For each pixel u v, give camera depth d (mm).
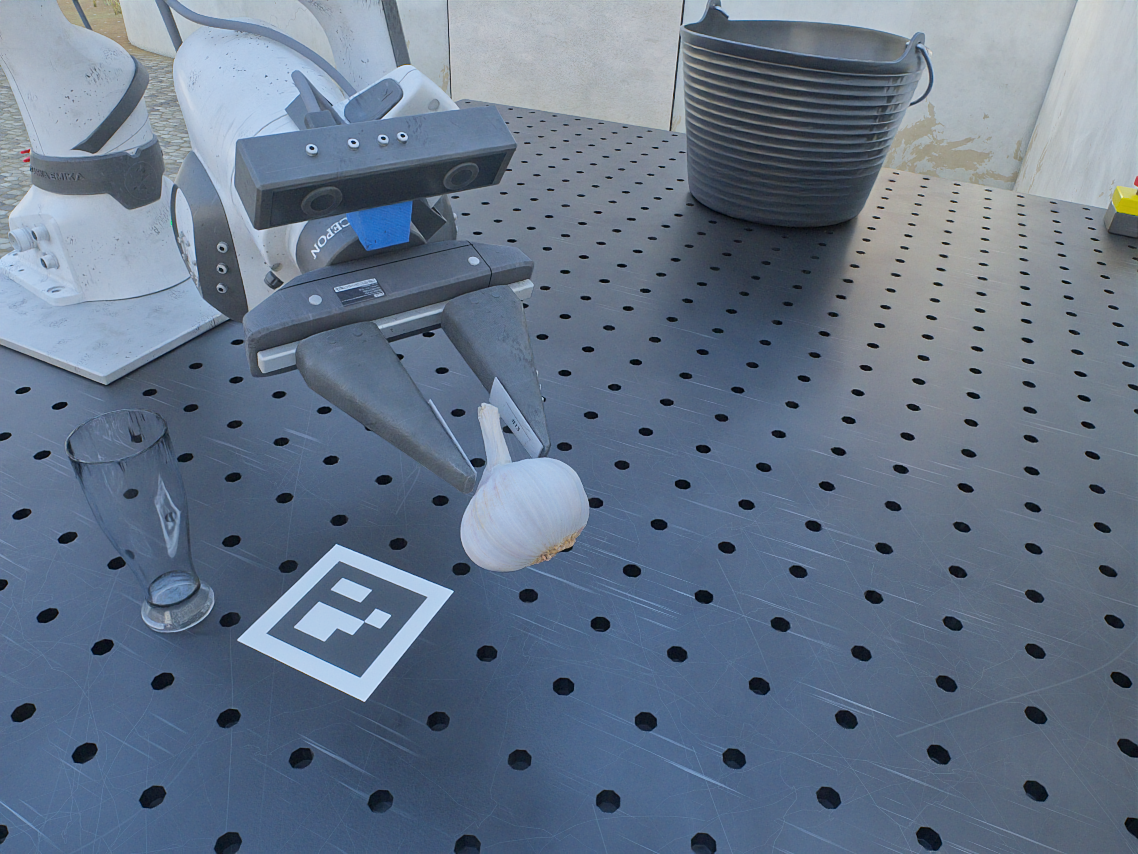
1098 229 1128
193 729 404
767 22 1160
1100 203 2098
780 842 369
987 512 579
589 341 770
